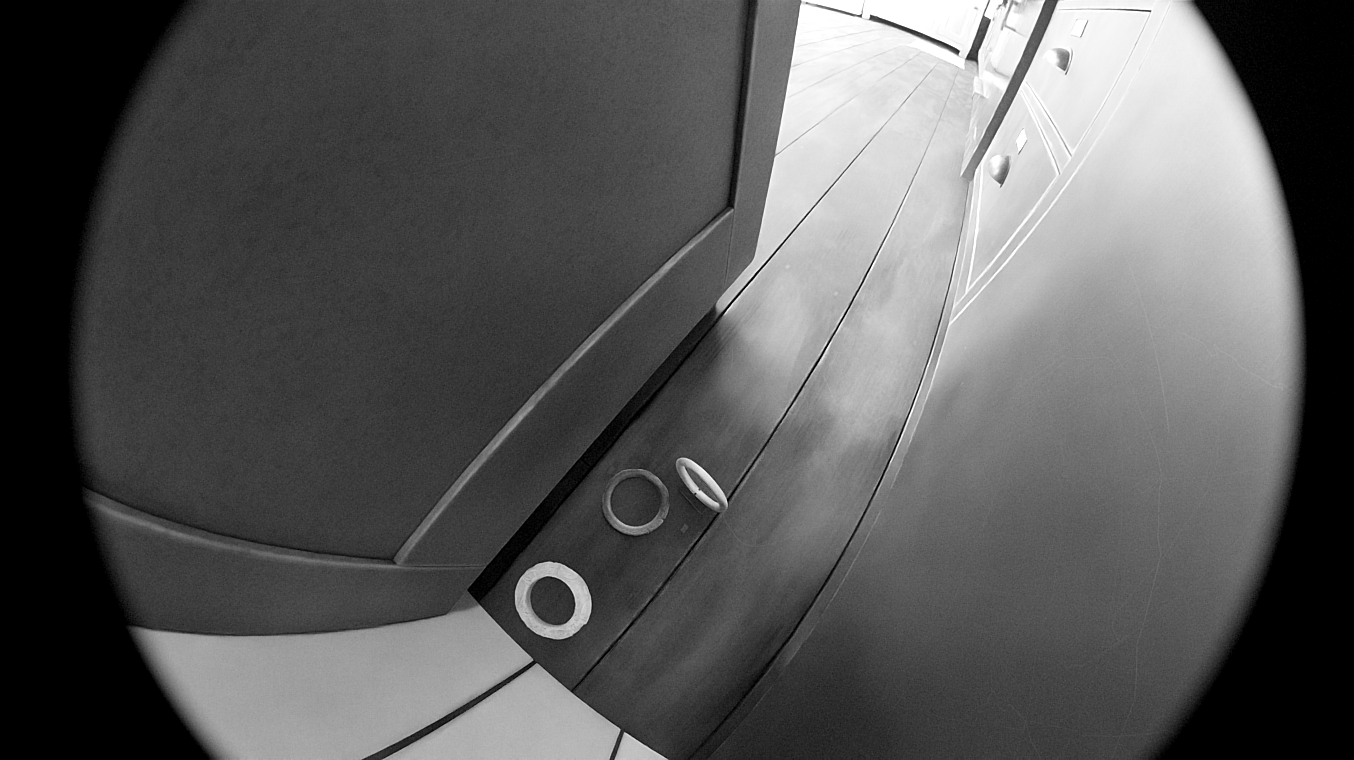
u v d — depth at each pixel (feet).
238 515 0.220
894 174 2.374
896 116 3.027
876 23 7.225
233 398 0.200
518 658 0.903
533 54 0.322
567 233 0.575
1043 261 0.652
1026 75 1.206
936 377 1.119
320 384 0.309
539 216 0.502
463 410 0.578
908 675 0.371
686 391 1.496
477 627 0.900
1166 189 0.215
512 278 0.527
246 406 0.218
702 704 0.913
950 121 3.210
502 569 1.133
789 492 1.293
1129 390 0.261
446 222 0.375
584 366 0.825
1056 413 0.416
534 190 0.465
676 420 1.435
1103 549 0.202
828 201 2.133
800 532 1.218
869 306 1.718
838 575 1.132
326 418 0.332
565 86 0.391
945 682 0.296
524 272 0.542
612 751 0.703
